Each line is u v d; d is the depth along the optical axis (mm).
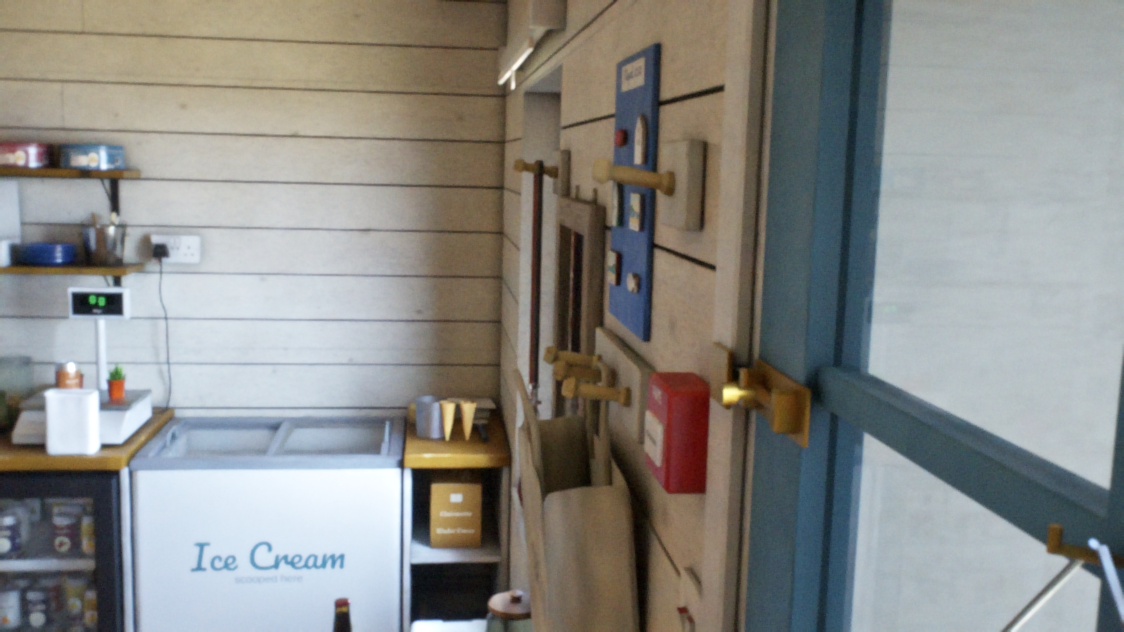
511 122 3343
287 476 3136
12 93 3454
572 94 1890
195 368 3642
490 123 3644
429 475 3788
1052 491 440
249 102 3543
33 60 3448
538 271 1939
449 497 3280
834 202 692
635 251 1249
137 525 3106
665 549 1129
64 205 3521
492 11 3594
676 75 1084
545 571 1175
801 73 716
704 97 972
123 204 3542
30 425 3126
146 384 3630
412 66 3588
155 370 3627
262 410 3688
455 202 3667
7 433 3254
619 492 1172
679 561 1050
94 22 3454
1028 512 456
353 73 3569
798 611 728
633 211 1228
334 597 3202
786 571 736
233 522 3136
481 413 3609
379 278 3672
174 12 3478
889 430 594
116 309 3395
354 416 3674
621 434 1374
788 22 744
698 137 993
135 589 3139
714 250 932
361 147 3605
